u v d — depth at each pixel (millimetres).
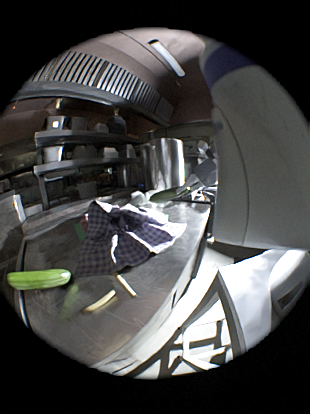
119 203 658
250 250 1038
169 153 653
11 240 165
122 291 146
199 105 1214
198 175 274
